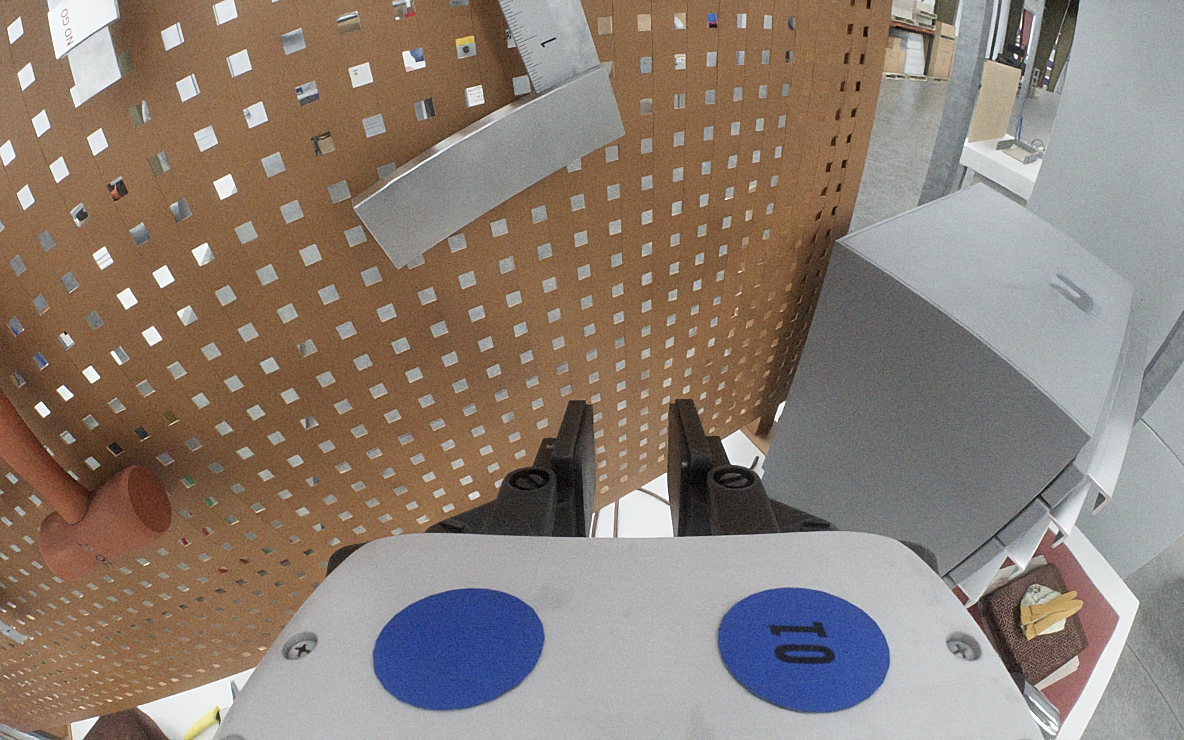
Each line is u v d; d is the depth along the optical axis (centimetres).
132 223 14.1
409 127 19.5
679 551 6.6
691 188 30.8
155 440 20.3
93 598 21.8
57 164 279.9
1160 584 93.4
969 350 28.2
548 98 18.8
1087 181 41.7
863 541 6.5
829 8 25.7
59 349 13.9
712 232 34.6
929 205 41.7
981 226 38.9
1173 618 79.6
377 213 18.1
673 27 22.3
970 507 31.8
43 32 6.0
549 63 18.1
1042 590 42.0
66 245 12.1
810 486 52.7
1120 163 35.1
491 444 36.7
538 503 9.4
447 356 221.9
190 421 21.3
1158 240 33.3
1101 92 32.8
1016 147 180.6
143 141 12.5
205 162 15.0
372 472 31.7
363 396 27.5
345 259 21.8
